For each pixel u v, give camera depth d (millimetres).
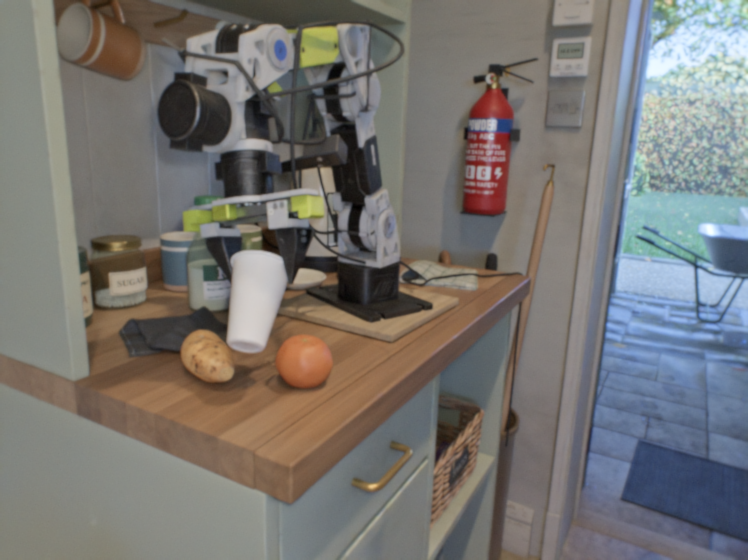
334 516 629
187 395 602
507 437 1300
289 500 492
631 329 3642
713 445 2277
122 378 637
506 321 1183
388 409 640
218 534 549
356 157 790
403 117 1213
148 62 977
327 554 628
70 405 636
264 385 631
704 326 3760
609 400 2636
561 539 1620
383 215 839
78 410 630
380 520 744
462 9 1437
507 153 1375
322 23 636
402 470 786
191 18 1020
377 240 845
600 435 2321
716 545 1713
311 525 588
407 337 794
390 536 783
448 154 1530
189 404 582
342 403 595
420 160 1574
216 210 602
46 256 602
